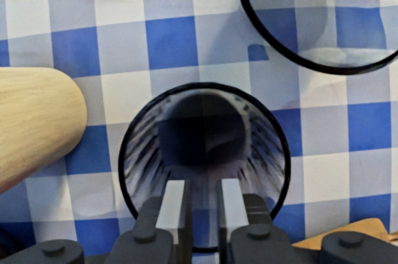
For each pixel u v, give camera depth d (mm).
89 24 245
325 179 257
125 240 85
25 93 173
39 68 228
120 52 247
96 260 87
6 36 247
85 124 251
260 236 83
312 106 250
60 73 242
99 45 247
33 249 81
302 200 259
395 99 249
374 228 236
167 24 245
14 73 182
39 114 179
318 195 258
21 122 159
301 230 262
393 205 259
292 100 250
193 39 246
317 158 255
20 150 158
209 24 244
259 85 249
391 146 253
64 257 78
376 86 248
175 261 86
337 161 255
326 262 77
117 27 245
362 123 251
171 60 248
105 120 254
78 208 262
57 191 261
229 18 244
